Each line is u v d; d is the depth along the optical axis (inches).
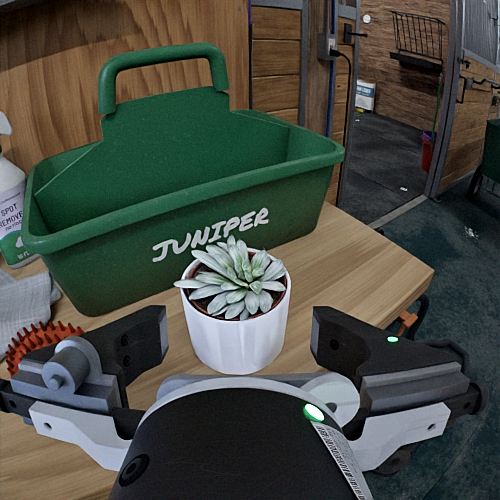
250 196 14.12
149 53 12.09
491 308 55.21
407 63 143.58
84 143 18.49
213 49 13.43
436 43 121.59
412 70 143.33
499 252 70.30
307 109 45.62
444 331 52.19
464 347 48.64
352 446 2.78
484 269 65.19
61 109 16.30
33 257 16.71
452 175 92.99
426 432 3.09
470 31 59.49
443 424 3.09
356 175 102.26
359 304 14.28
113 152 14.16
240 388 2.54
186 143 15.99
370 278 15.61
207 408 2.27
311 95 44.56
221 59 13.95
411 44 134.67
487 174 73.90
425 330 52.90
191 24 17.92
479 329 51.35
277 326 10.77
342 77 46.59
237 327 9.79
